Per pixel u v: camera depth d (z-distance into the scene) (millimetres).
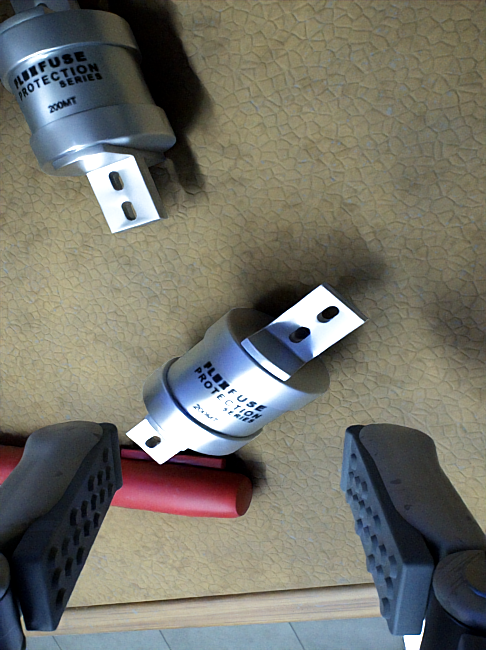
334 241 133
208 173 138
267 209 136
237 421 126
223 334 121
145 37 134
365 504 88
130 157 125
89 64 115
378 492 81
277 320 125
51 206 155
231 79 130
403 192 125
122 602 190
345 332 121
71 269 159
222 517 151
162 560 179
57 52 113
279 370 116
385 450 90
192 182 140
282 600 168
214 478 151
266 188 134
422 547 70
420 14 114
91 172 130
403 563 68
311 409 147
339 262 134
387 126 122
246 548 167
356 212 129
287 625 1256
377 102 121
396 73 119
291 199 133
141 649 1431
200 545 172
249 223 138
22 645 71
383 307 133
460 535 72
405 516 76
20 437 184
